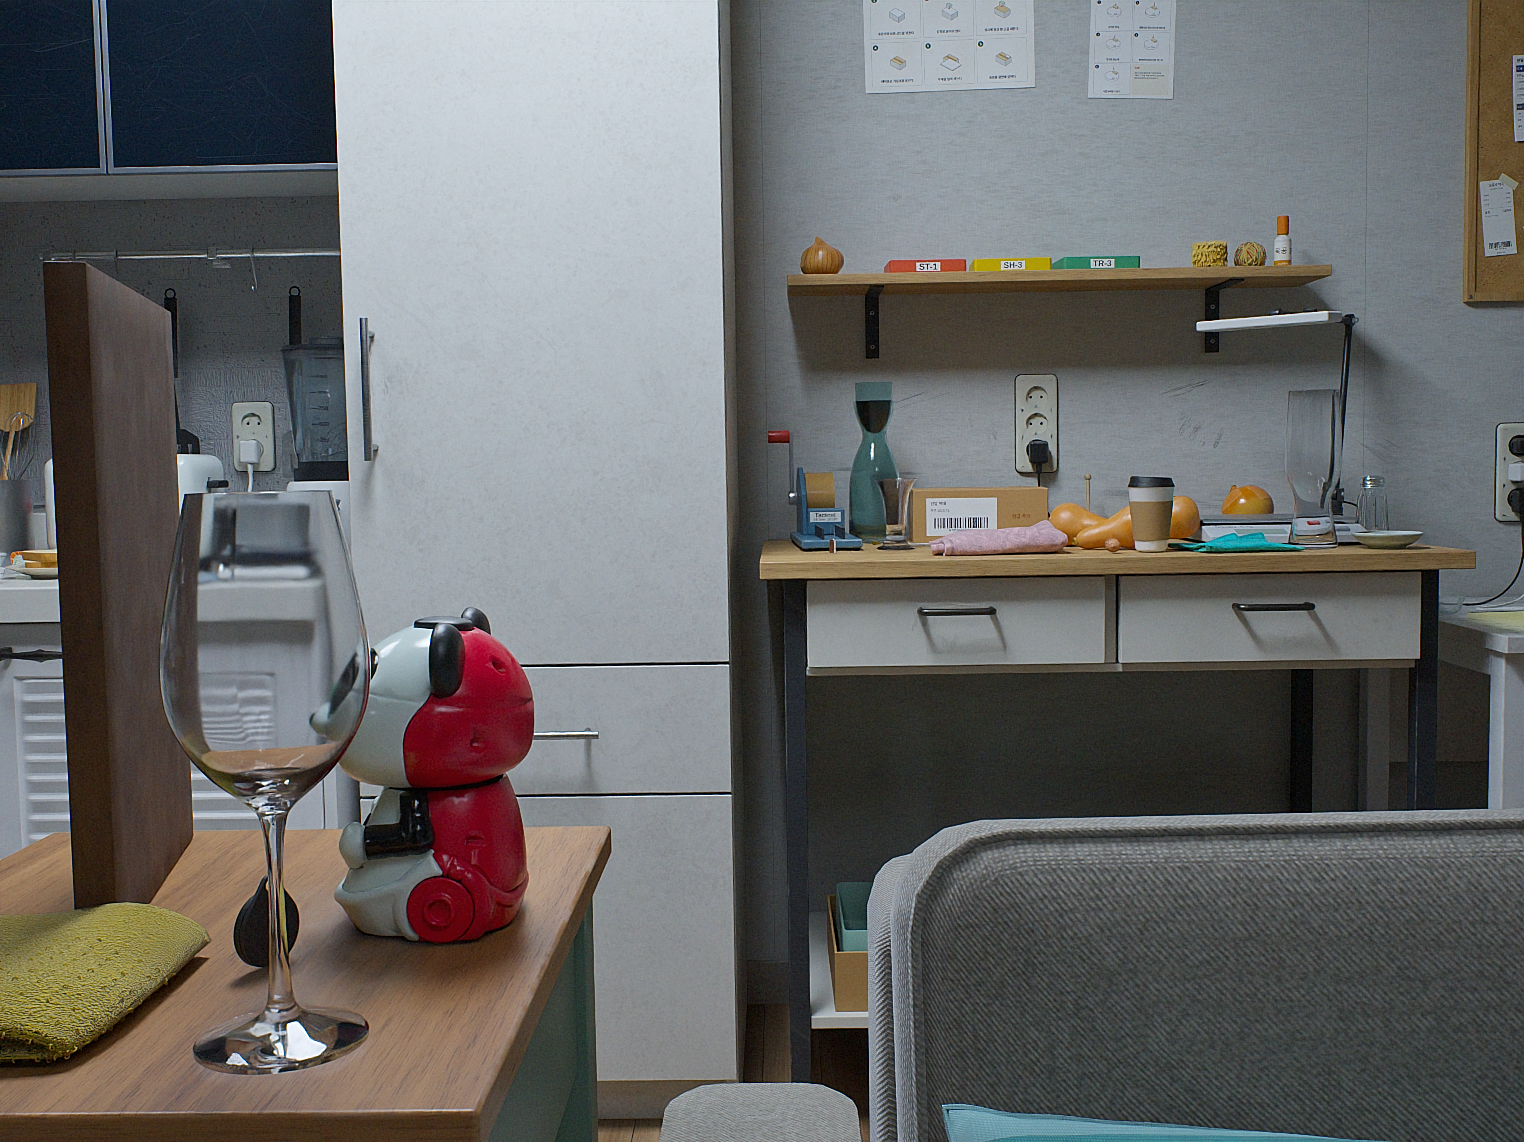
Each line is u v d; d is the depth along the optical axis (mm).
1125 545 2242
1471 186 2633
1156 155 2652
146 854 828
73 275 727
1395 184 2648
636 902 2202
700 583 2167
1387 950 726
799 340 2685
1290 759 2691
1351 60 2634
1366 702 2639
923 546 2427
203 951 751
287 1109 564
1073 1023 725
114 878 749
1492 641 2146
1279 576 2124
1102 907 736
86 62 2332
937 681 2724
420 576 2173
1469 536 2690
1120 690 2720
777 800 2745
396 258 2141
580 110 2122
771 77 2653
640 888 2200
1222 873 742
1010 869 746
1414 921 730
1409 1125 709
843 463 2699
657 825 2193
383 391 2155
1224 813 2733
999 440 2692
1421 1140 708
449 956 737
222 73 2330
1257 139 2647
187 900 841
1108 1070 720
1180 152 2651
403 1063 605
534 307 2143
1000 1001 733
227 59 2329
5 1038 618
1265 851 749
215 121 2336
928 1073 744
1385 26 2629
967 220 2665
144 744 832
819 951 2498
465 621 788
